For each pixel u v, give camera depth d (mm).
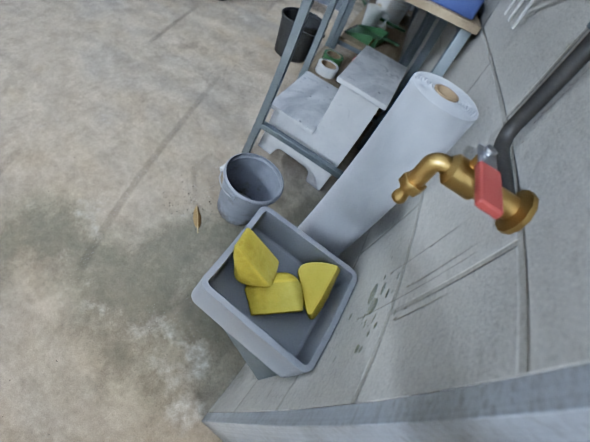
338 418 272
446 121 371
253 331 473
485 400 138
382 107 880
